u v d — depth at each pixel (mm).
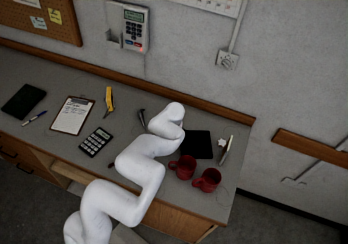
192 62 1098
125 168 655
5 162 1976
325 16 727
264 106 1147
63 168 1478
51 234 1695
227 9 831
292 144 1252
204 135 1198
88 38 1203
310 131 1158
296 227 1869
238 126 1272
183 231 1415
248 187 1861
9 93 1278
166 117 898
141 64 1224
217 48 989
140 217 623
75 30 1149
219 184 1082
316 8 719
